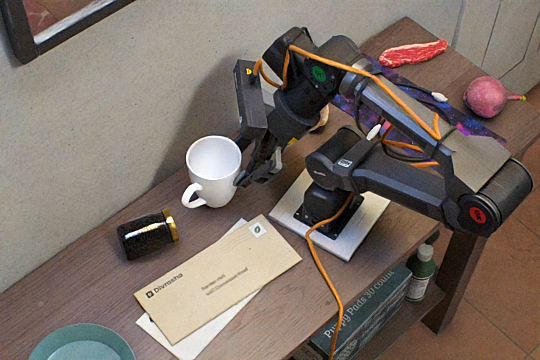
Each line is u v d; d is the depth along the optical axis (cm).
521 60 229.9
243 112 111.3
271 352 116.5
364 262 125.5
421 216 130.7
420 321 207.6
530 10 209.6
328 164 116.3
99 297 121.1
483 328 206.6
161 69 117.6
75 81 106.1
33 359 112.7
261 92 113.6
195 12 114.9
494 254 219.7
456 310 209.6
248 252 125.4
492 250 220.5
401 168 111.9
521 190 97.4
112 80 111.4
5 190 109.5
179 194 132.4
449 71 149.8
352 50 105.4
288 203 130.6
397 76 148.5
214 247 125.8
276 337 117.9
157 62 115.9
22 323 118.2
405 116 100.7
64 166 115.6
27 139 106.4
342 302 121.4
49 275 123.1
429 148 100.0
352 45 105.8
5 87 97.6
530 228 224.9
